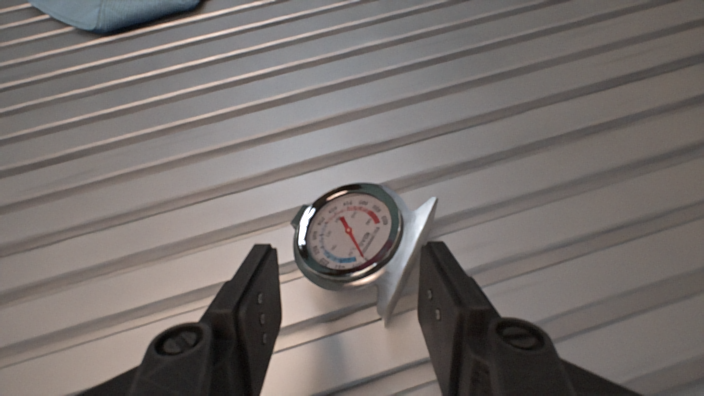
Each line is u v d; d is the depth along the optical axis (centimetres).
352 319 16.9
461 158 19.8
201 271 17.5
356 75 24.1
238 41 27.2
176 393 5.5
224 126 22.6
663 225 18.0
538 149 21.1
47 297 17.5
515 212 17.9
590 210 17.5
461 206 18.2
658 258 16.0
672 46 23.0
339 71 24.4
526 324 7.1
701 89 20.9
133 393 5.5
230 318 7.3
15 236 19.5
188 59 26.5
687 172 18.2
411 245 14.2
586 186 19.6
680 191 17.6
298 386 14.5
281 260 17.5
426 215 14.8
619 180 19.6
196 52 26.9
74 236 20.6
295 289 16.6
